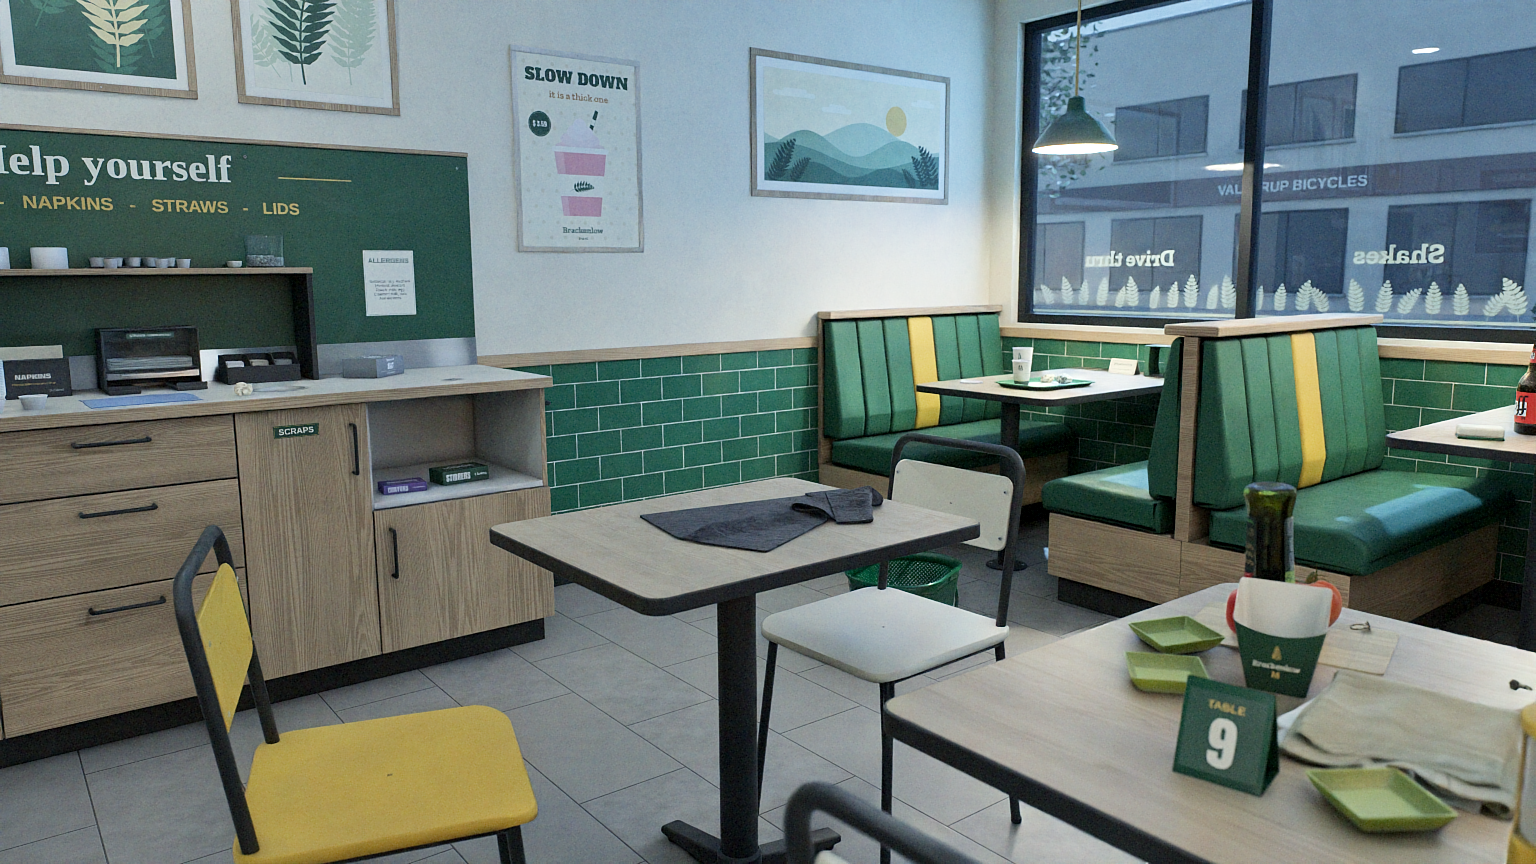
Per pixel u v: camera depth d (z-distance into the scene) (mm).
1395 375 3989
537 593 3420
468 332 3793
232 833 2326
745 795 2042
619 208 4133
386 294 3600
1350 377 3846
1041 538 4804
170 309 3208
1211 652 1314
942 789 2495
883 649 2147
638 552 1806
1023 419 5414
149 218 3149
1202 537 3488
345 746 1727
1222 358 3320
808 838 830
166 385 3185
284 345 3418
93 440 2620
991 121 5398
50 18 2964
